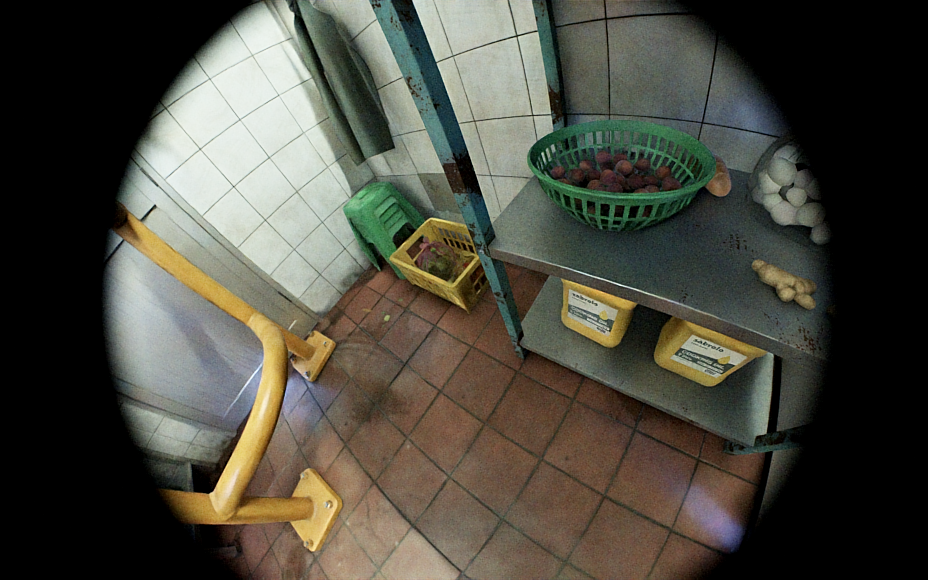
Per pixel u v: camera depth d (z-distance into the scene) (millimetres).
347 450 781
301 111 827
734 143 310
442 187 1013
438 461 682
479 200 349
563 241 360
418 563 504
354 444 790
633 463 515
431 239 1189
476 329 933
